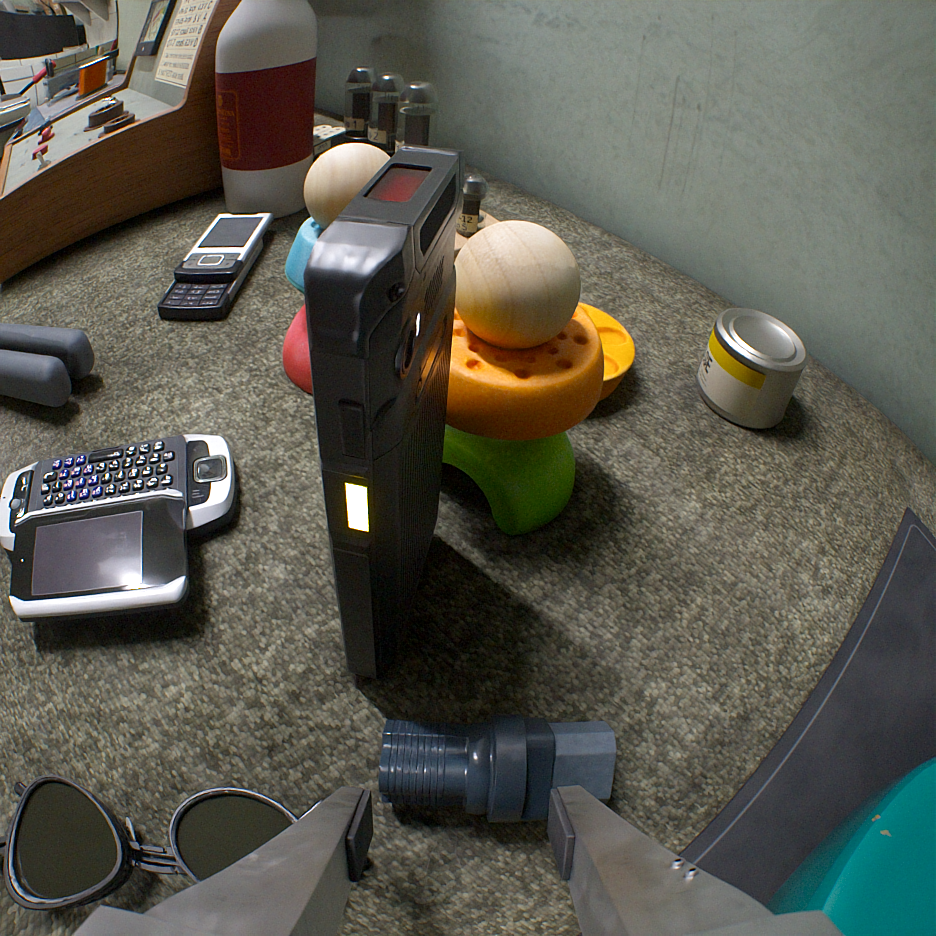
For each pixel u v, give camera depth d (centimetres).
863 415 36.2
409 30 55.3
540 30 44.3
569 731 18.8
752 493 30.6
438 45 53.8
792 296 39.9
